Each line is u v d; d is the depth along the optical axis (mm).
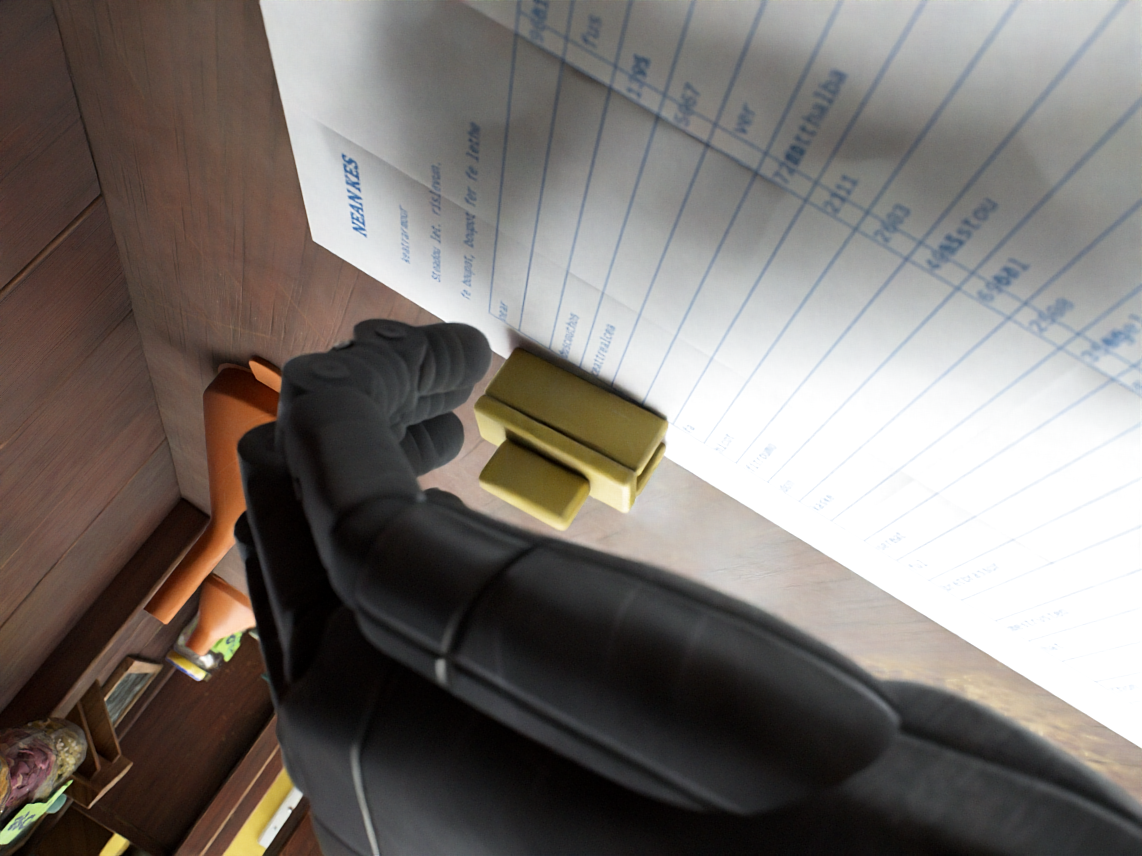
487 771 109
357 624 120
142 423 541
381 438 132
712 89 133
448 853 114
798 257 152
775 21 119
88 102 254
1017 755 95
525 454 222
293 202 236
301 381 141
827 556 237
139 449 575
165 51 210
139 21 205
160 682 1842
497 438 230
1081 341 134
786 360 177
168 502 783
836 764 94
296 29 175
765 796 95
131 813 1839
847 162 131
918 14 108
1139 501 155
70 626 764
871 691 100
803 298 159
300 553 139
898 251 139
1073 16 99
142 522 740
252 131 218
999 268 132
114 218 320
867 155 128
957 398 159
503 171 176
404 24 157
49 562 564
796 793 94
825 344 166
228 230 274
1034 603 199
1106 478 155
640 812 102
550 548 112
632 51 136
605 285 189
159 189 277
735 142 139
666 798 100
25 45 220
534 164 169
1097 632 195
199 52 202
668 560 300
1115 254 120
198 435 555
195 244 298
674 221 161
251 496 153
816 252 149
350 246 237
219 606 1337
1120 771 247
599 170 161
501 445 224
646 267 176
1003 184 120
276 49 184
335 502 120
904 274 142
